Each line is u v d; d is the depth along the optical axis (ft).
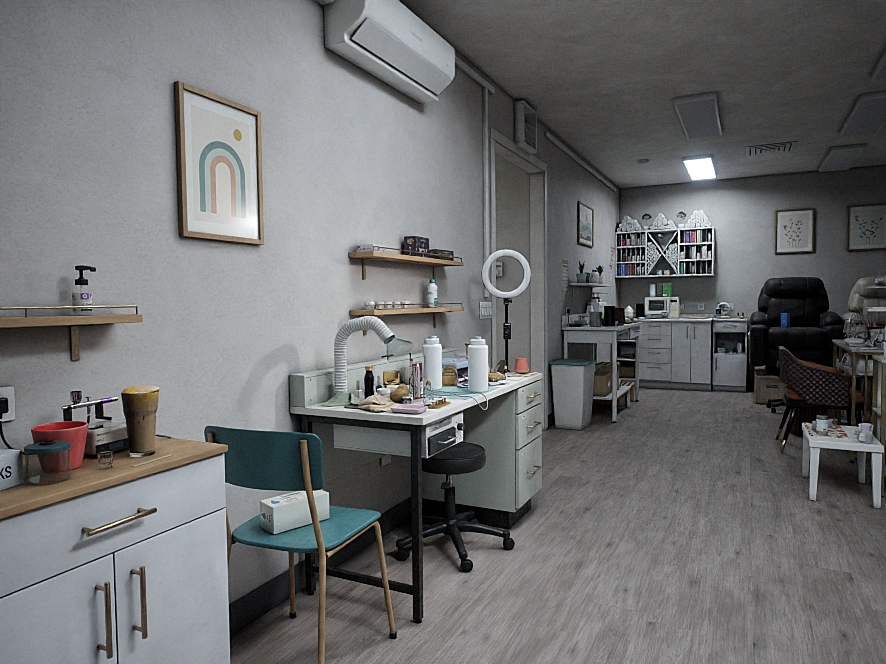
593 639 6.897
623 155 21.508
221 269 6.864
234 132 6.958
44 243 5.133
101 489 4.243
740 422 18.764
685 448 15.599
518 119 15.285
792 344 21.433
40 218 5.102
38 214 5.087
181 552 4.853
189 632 4.933
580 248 21.577
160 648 4.689
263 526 6.324
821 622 7.203
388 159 10.015
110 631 4.174
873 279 21.994
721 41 12.022
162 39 6.139
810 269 24.740
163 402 6.202
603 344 25.244
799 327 21.919
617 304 27.864
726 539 9.705
